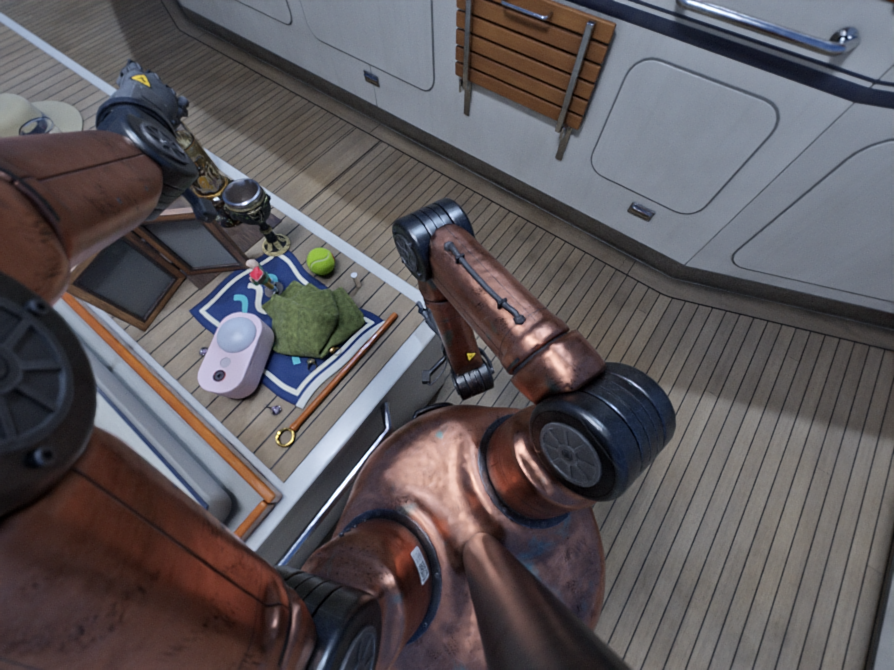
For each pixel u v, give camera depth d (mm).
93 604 141
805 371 1429
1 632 123
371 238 1717
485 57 1344
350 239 1716
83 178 220
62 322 154
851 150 973
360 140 1994
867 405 1372
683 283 1599
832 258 1274
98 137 266
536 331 380
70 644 138
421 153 1948
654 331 1506
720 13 861
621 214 1520
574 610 433
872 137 934
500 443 460
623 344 1483
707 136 1118
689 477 1273
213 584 195
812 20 829
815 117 944
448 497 483
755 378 1419
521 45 1225
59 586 132
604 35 1061
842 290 1389
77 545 138
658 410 351
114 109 349
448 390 1410
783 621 1104
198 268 908
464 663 414
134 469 173
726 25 919
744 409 1370
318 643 268
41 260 169
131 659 155
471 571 319
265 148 1976
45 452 126
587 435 329
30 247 166
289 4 1793
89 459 153
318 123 2057
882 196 1047
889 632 1047
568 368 359
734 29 916
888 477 1268
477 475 483
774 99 967
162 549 172
